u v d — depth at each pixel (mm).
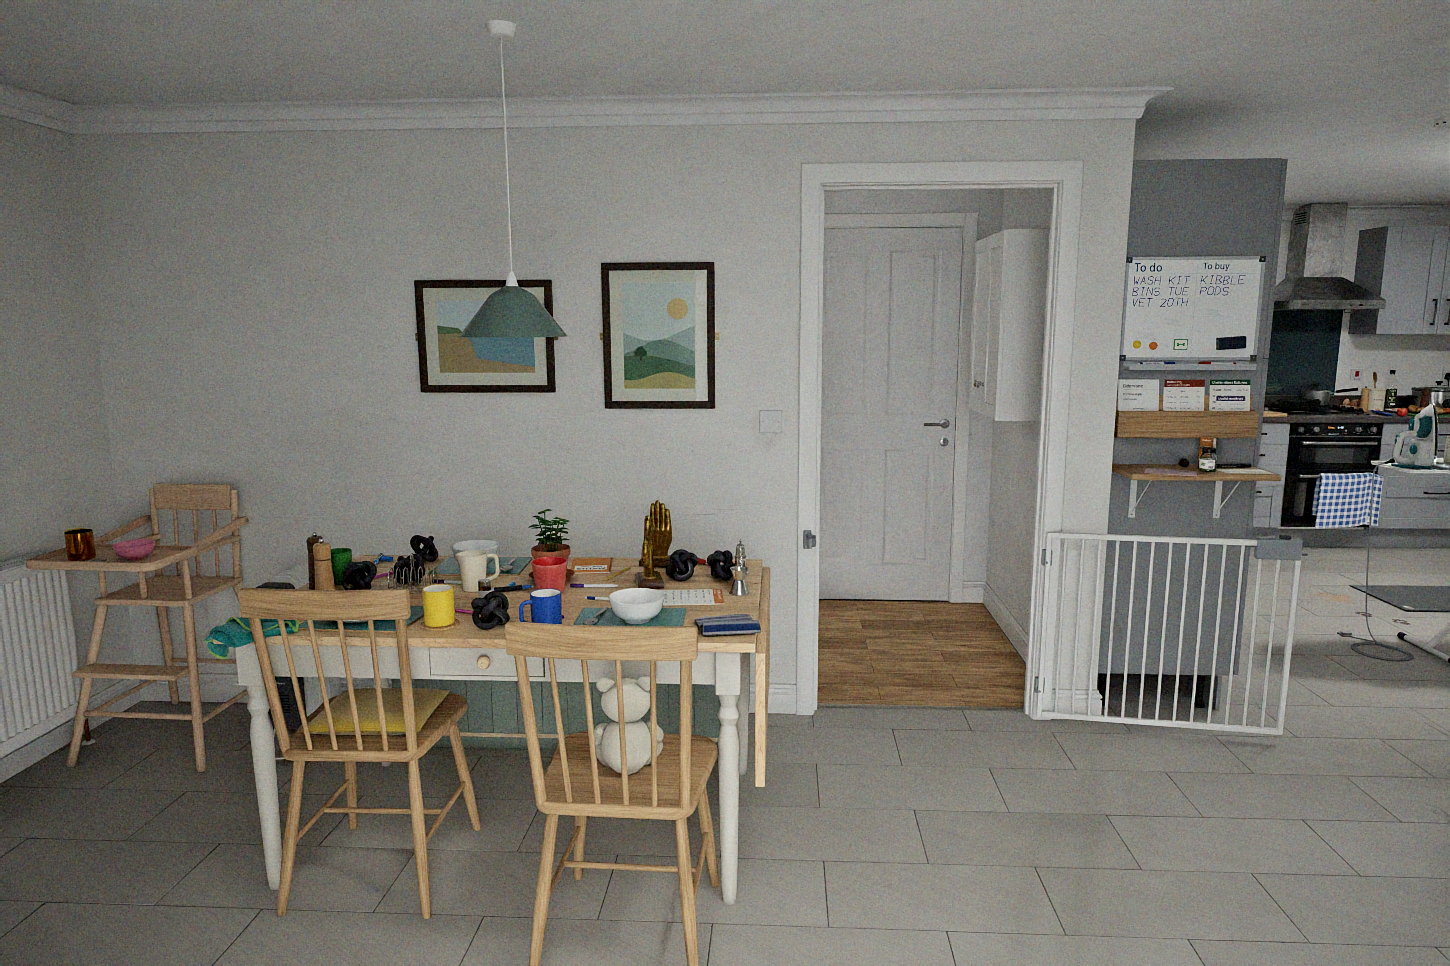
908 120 3309
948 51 2765
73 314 3504
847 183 3369
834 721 3651
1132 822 2910
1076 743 3455
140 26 2511
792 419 3529
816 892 2555
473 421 3599
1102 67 2943
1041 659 3561
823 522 5177
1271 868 2661
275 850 2551
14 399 3237
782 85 3155
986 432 5034
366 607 2267
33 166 3312
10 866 2690
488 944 2345
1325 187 5590
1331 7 2388
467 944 2345
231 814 2971
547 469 3615
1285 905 2492
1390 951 2309
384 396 3601
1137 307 3475
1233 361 3496
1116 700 3846
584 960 2285
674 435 3565
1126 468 3475
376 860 2713
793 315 3462
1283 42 2686
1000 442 4858
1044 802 3030
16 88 3130
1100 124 3288
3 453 3193
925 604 5163
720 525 3616
